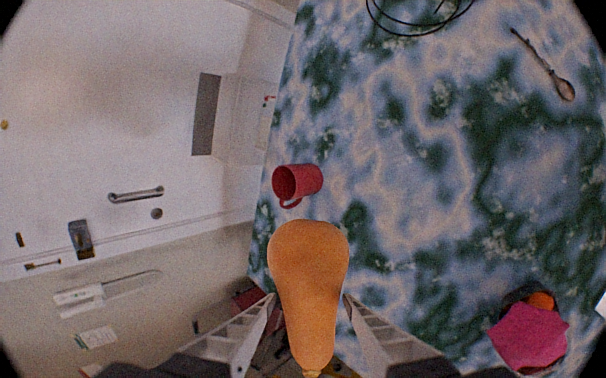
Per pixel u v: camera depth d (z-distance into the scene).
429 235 0.366
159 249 0.781
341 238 0.157
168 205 0.752
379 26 0.353
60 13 0.223
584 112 0.137
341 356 0.558
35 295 0.377
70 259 0.481
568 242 0.182
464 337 0.319
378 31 0.360
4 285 0.259
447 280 0.346
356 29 0.390
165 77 0.556
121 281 0.661
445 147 0.327
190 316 1.065
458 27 0.258
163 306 0.891
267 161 0.646
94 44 0.350
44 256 0.401
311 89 0.499
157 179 0.680
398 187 0.398
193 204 0.838
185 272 0.930
